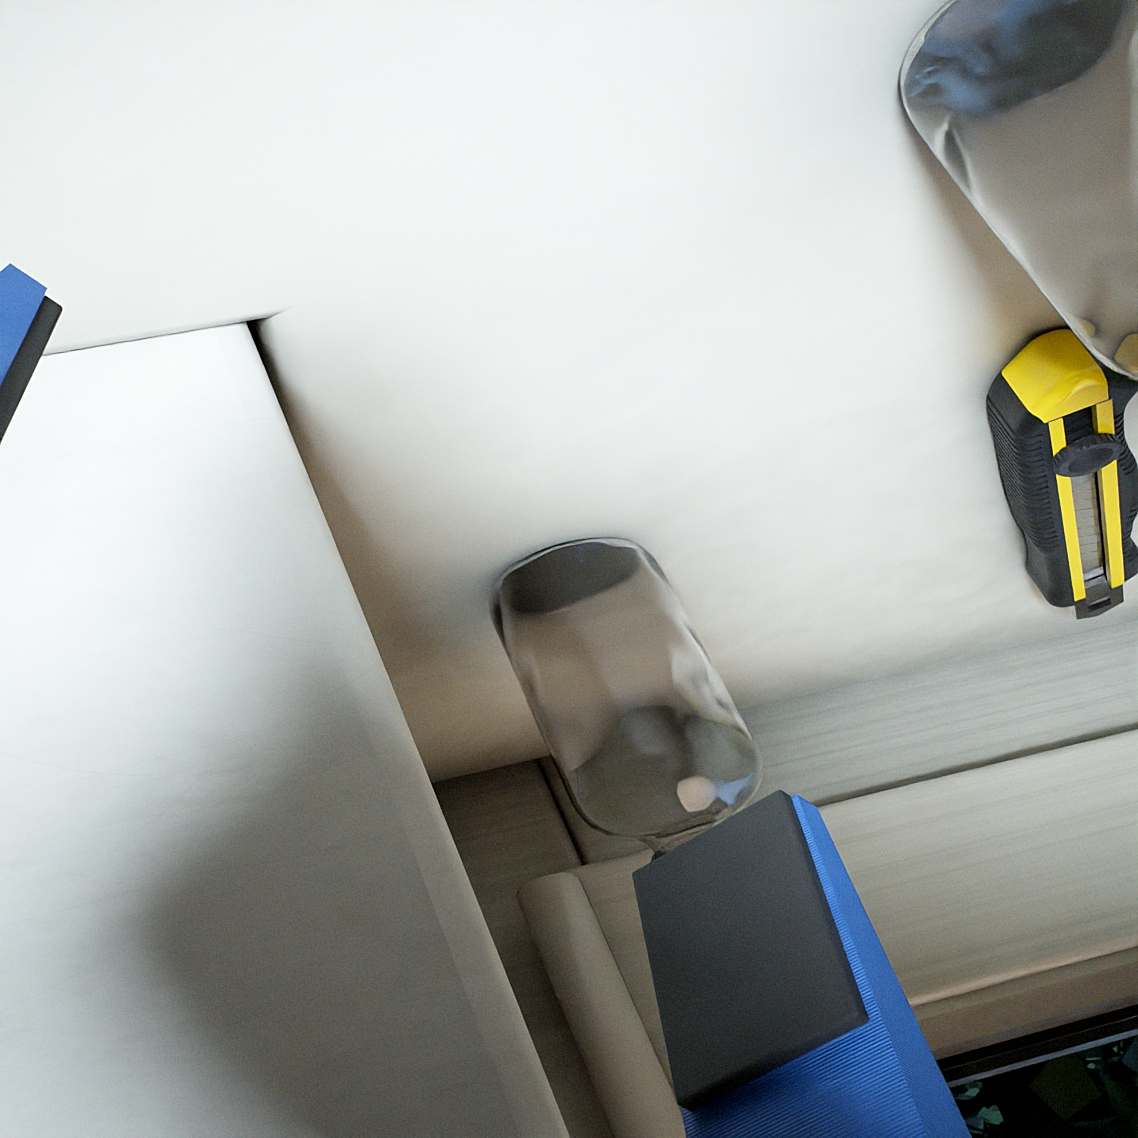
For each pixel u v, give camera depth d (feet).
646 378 1.050
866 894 1.467
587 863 1.553
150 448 0.850
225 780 0.740
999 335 1.127
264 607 0.795
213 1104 0.656
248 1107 0.656
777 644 1.508
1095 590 1.473
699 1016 0.491
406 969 0.692
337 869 0.717
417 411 1.010
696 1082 0.473
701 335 1.024
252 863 0.717
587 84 0.803
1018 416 1.152
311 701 0.766
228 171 0.787
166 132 0.755
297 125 0.774
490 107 0.798
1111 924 1.463
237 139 0.771
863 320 1.061
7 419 0.356
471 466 1.084
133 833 0.723
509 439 1.068
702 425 1.121
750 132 0.868
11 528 0.816
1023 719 1.664
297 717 0.760
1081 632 1.730
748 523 1.273
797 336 1.056
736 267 0.971
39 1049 0.666
